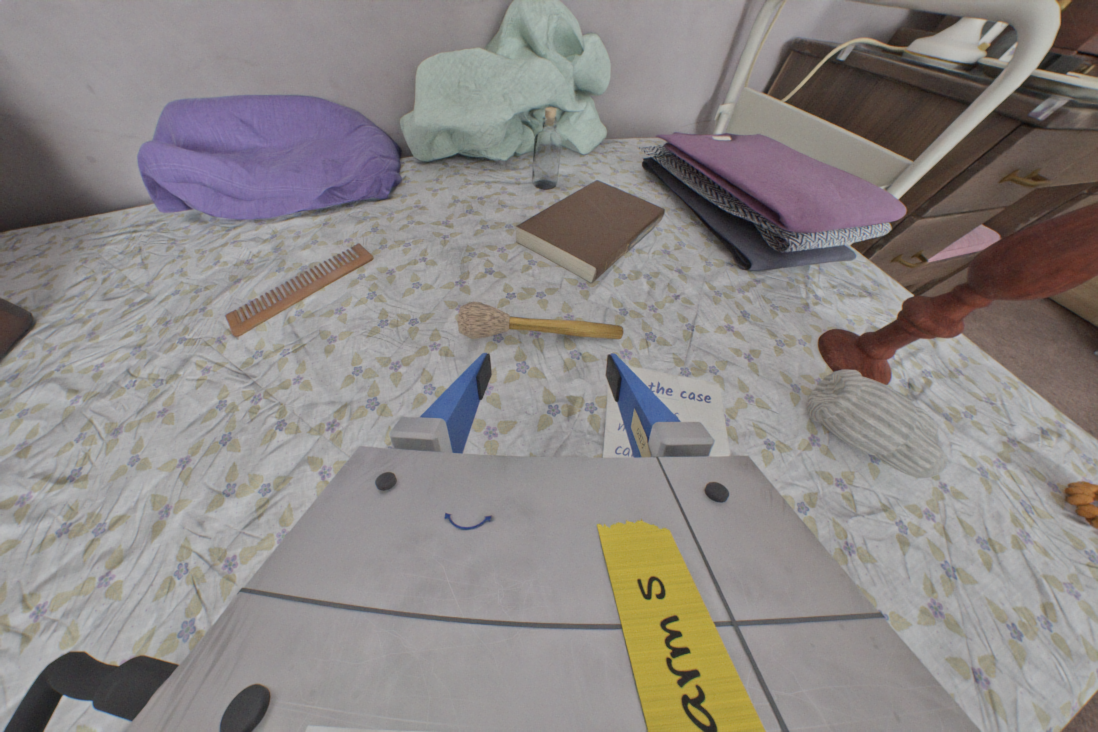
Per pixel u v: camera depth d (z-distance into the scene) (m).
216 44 0.316
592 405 0.229
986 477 0.199
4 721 0.114
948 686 0.133
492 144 0.386
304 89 0.383
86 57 0.287
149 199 0.423
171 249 0.328
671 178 0.415
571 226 0.316
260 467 0.192
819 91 0.470
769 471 0.201
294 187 0.346
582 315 0.276
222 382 0.228
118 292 0.283
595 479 0.078
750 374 0.247
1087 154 0.372
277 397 0.222
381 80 0.404
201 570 0.156
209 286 0.289
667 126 0.590
